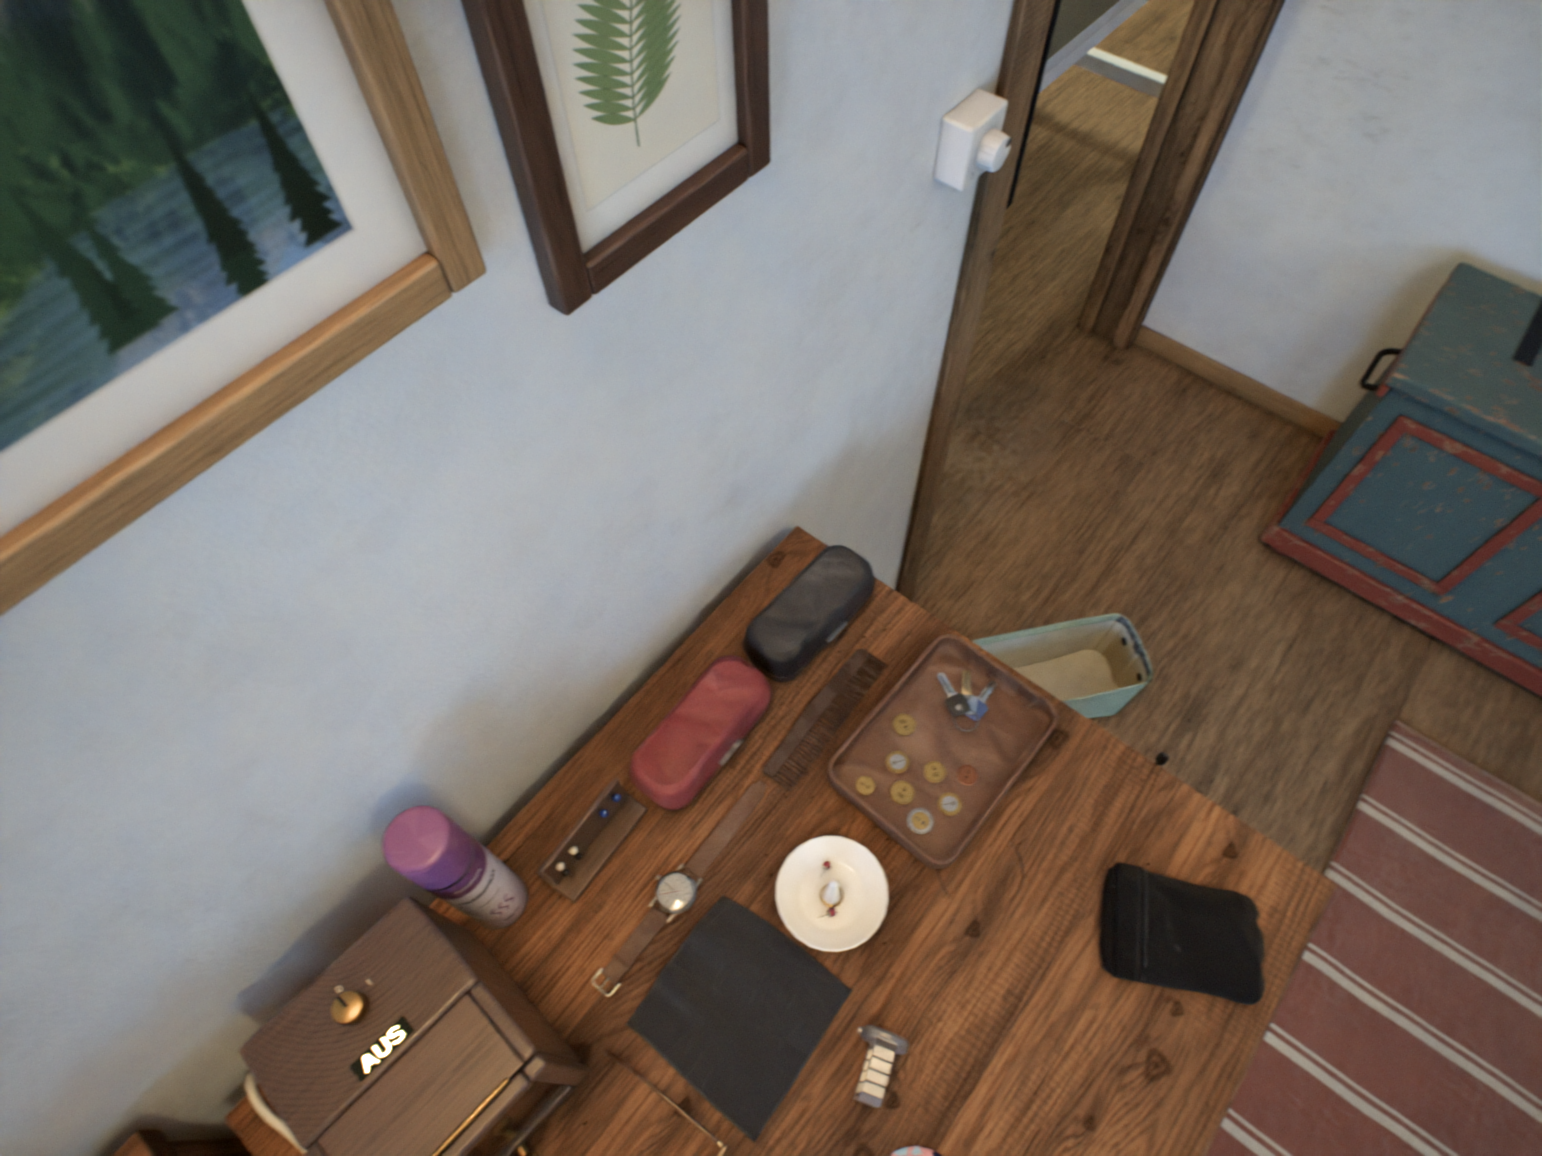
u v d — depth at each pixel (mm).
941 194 896
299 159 367
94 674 433
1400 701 1724
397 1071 603
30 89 285
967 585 1871
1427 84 1491
